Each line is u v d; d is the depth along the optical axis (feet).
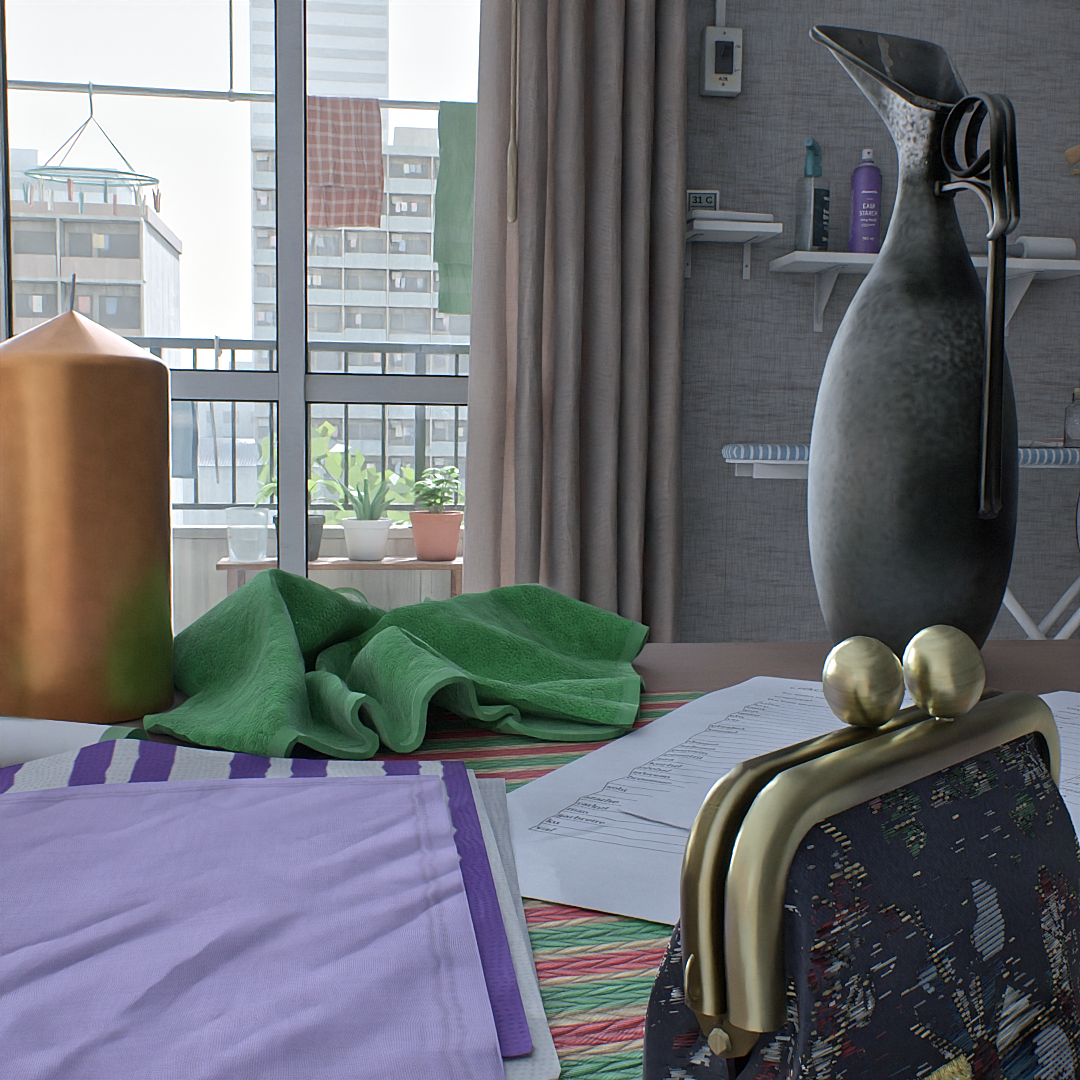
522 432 7.274
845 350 1.903
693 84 7.898
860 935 0.495
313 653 1.750
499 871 0.986
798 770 0.496
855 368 1.877
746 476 8.161
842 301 8.149
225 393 7.877
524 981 0.790
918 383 1.822
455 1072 0.667
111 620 1.520
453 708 1.440
